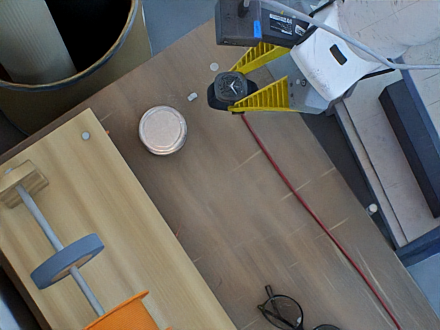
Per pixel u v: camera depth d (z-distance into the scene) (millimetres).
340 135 2598
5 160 1696
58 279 1555
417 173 2396
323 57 1206
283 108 1329
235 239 1682
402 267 1676
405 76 1812
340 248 1677
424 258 2219
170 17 2633
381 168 2435
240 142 1701
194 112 1707
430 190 2350
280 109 1342
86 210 1650
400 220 2420
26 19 1765
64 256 1488
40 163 1659
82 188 1655
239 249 1680
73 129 1666
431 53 1781
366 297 1671
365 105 2454
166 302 1633
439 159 2336
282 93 1334
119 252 1642
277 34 1236
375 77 2462
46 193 1653
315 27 1217
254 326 1665
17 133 2595
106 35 2306
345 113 2462
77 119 1668
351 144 2456
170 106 1708
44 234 1645
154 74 1715
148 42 2488
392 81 2461
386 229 2569
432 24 1149
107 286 1636
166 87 1712
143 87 1712
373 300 1671
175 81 1713
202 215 1686
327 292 1672
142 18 2244
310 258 1678
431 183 2329
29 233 1645
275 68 2618
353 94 2457
